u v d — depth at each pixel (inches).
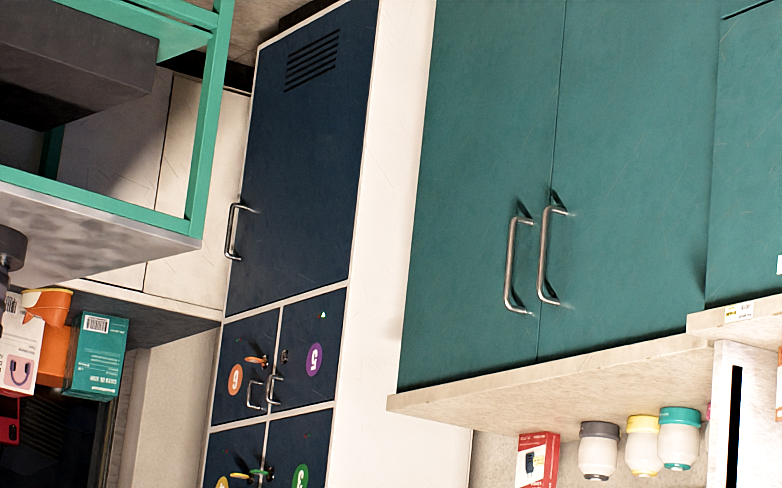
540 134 115.48
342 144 138.78
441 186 124.00
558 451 123.32
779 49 94.44
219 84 135.60
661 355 99.79
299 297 138.92
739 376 94.52
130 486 169.92
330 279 135.43
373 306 133.42
